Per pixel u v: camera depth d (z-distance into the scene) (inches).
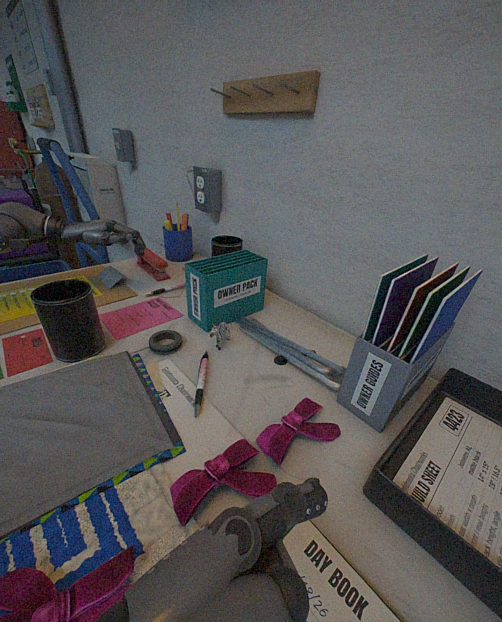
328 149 20.37
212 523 4.80
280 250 27.05
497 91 13.35
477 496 12.66
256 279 23.47
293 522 5.30
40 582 9.04
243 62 23.42
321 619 8.88
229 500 12.06
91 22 40.48
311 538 10.70
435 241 17.20
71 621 8.26
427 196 16.77
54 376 16.92
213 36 24.89
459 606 9.68
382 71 16.47
